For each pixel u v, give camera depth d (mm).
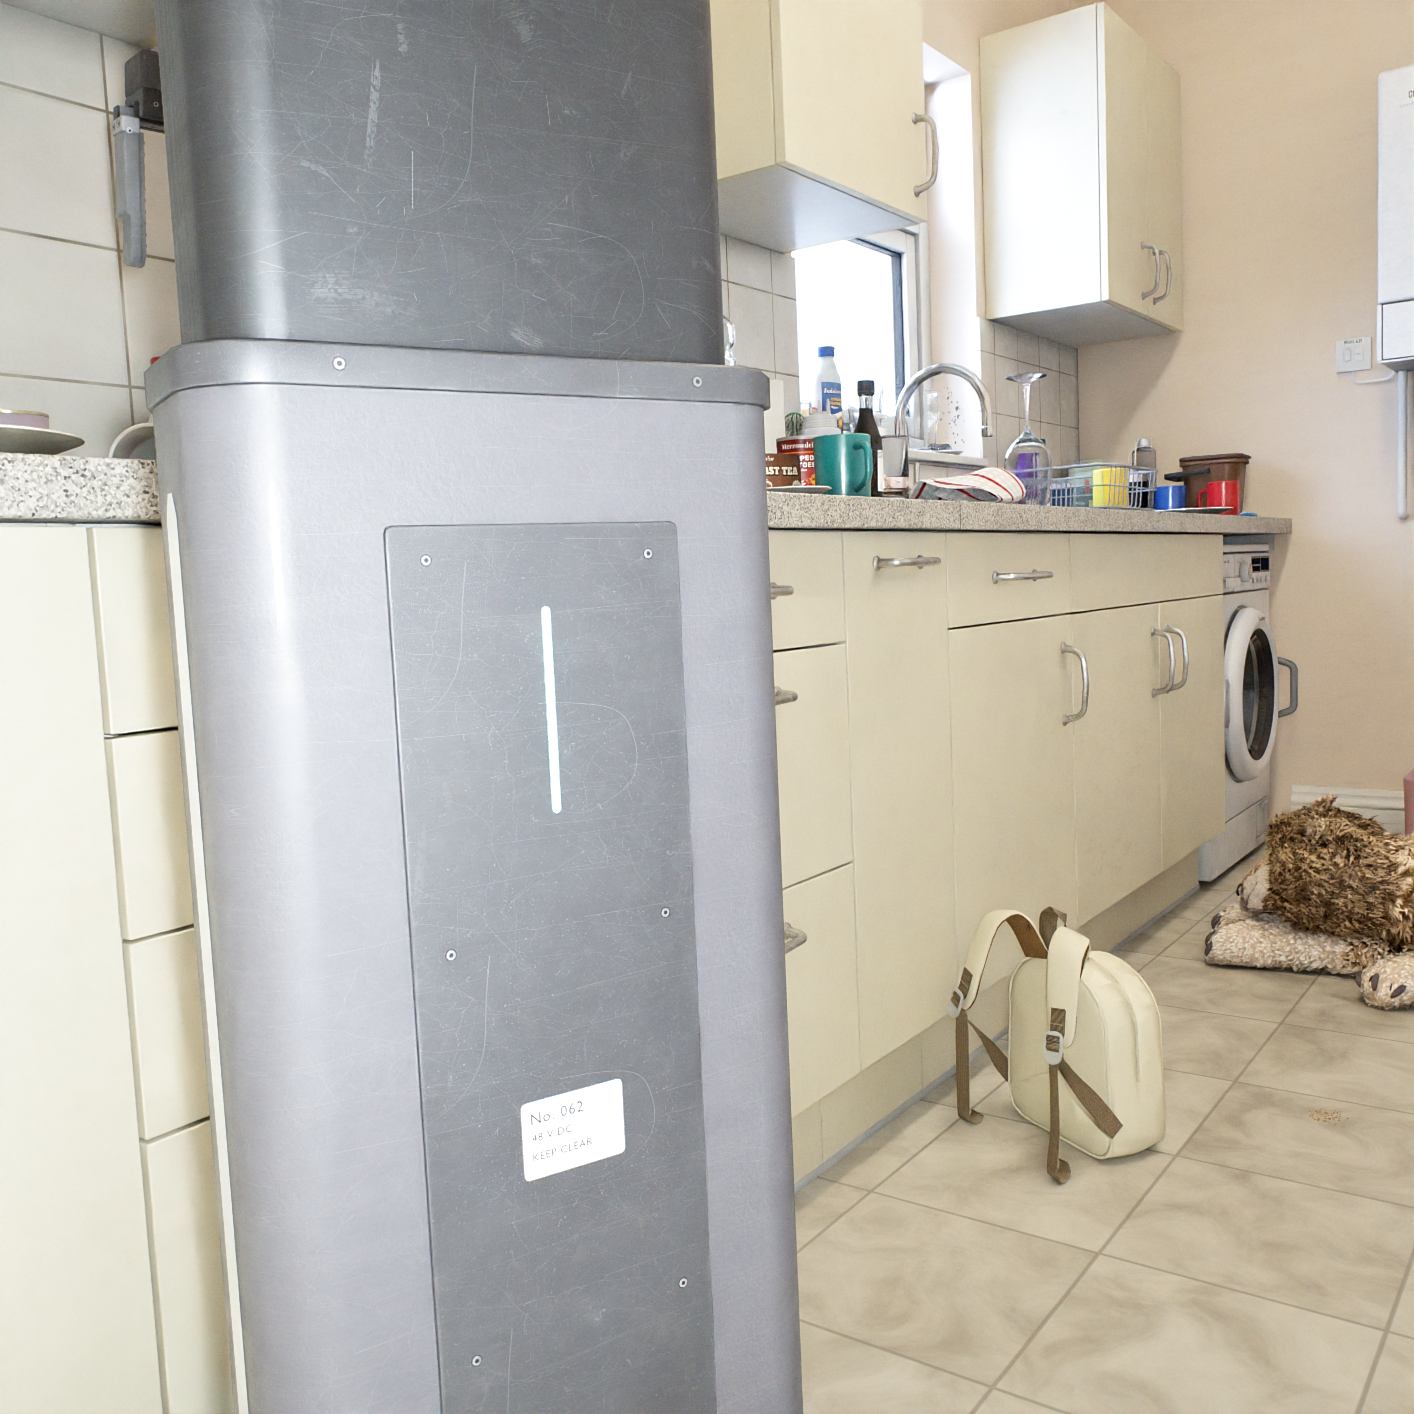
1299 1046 2172
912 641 1840
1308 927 2521
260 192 470
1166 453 3783
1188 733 2922
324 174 481
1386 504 3463
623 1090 551
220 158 468
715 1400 585
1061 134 3228
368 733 486
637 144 549
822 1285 1506
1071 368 3864
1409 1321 1385
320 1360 492
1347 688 3563
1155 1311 1424
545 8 524
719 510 564
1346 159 3438
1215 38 3595
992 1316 1429
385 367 480
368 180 489
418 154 499
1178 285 3654
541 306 530
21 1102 847
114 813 900
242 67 465
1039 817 2228
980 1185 1733
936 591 1898
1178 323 3660
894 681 1799
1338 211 3461
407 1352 507
